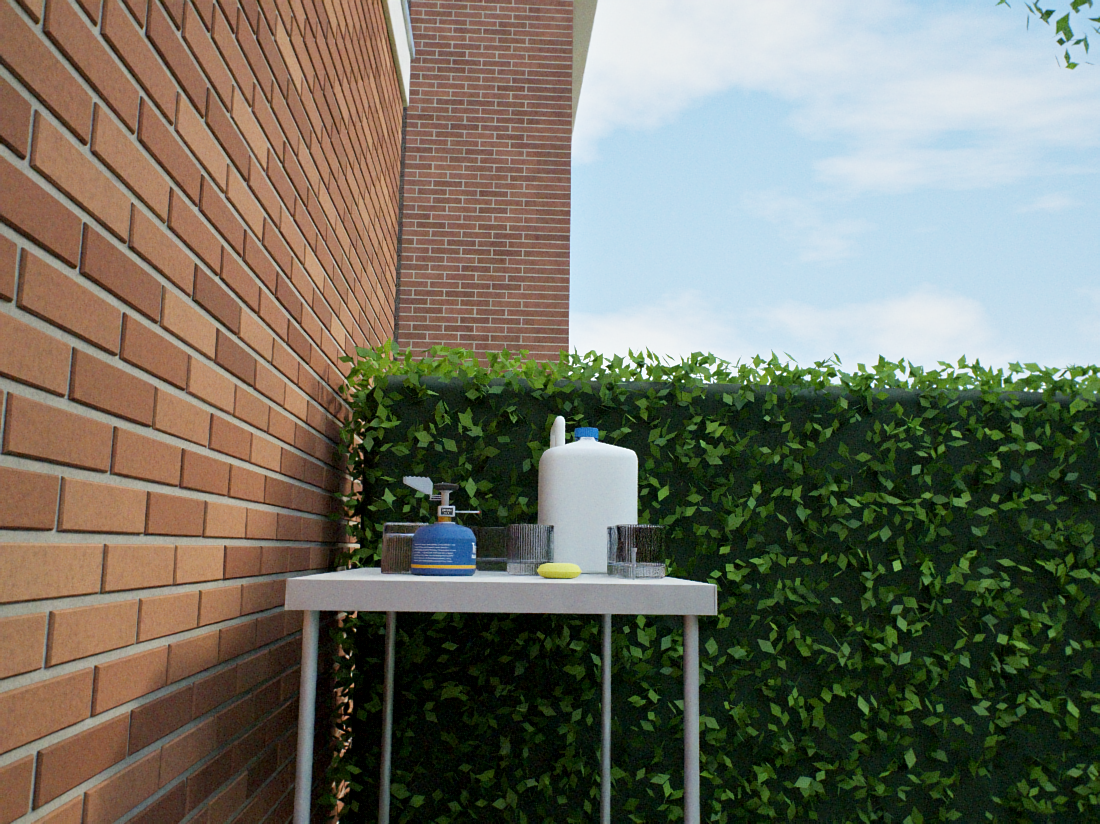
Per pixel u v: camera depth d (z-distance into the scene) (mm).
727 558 2250
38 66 811
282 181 1717
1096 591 2289
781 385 2267
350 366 2557
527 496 2244
